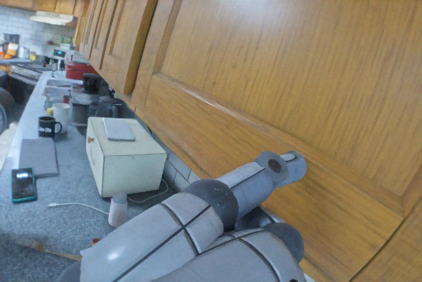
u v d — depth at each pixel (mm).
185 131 197
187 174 728
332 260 96
